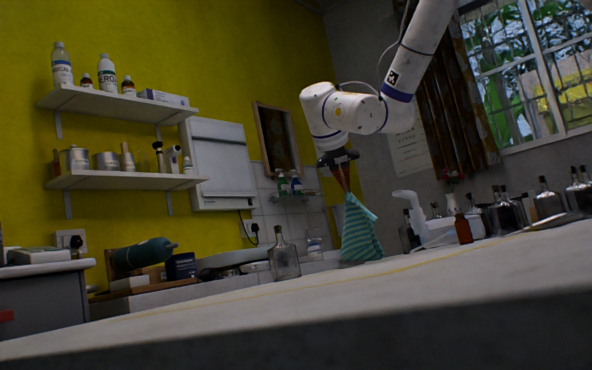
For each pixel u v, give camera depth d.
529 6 2.926
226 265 2.049
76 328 0.777
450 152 3.057
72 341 0.409
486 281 0.215
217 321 0.302
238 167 2.490
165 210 2.136
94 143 1.953
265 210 2.658
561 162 2.783
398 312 0.184
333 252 2.405
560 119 2.785
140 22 2.321
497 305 0.164
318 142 1.359
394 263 0.839
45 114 1.826
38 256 1.227
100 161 1.788
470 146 2.927
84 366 0.300
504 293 0.164
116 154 1.833
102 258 1.846
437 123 3.052
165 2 2.491
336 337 0.199
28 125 1.764
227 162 2.436
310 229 2.738
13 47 1.799
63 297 1.213
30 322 1.138
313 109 1.299
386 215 3.431
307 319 0.209
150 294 1.444
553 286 0.156
